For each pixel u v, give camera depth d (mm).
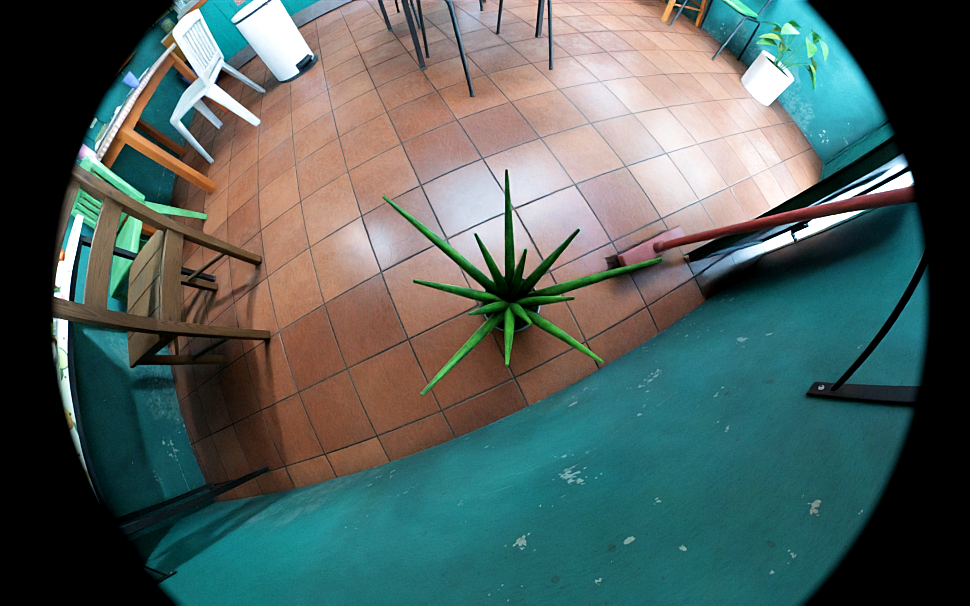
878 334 71
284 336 824
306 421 774
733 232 410
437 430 758
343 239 866
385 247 853
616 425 387
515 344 788
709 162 862
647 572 117
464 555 226
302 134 974
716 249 649
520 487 341
